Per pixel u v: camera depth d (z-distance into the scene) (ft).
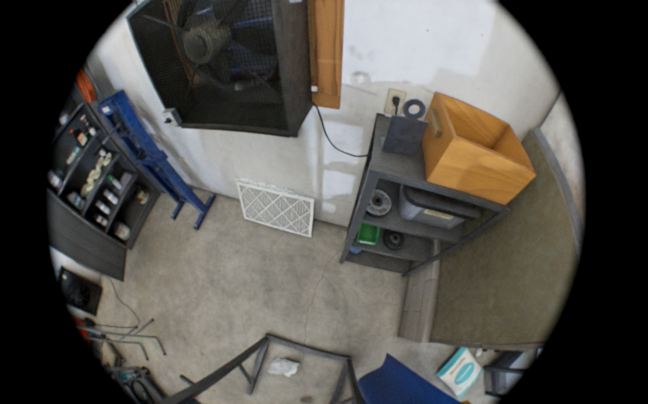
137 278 4.387
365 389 2.471
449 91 1.648
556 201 0.875
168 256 4.869
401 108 2.082
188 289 4.388
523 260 1.250
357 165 3.223
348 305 4.245
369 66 1.778
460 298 2.286
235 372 3.294
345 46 1.649
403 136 1.673
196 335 3.726
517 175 1.146
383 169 1.758
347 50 1.685
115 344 2.910
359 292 4.399
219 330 3.870
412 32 1.275
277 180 4.337
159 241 5.122
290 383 3.220
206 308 4.153
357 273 4.652
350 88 2.094
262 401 2.895
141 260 4.731
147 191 5.927
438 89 1.692
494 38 0.860
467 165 1.340
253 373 3.208
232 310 4.175
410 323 3.396
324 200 4.493
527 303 0.964
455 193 1.625
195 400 1.026
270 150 3.519
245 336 3.838
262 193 4.726
